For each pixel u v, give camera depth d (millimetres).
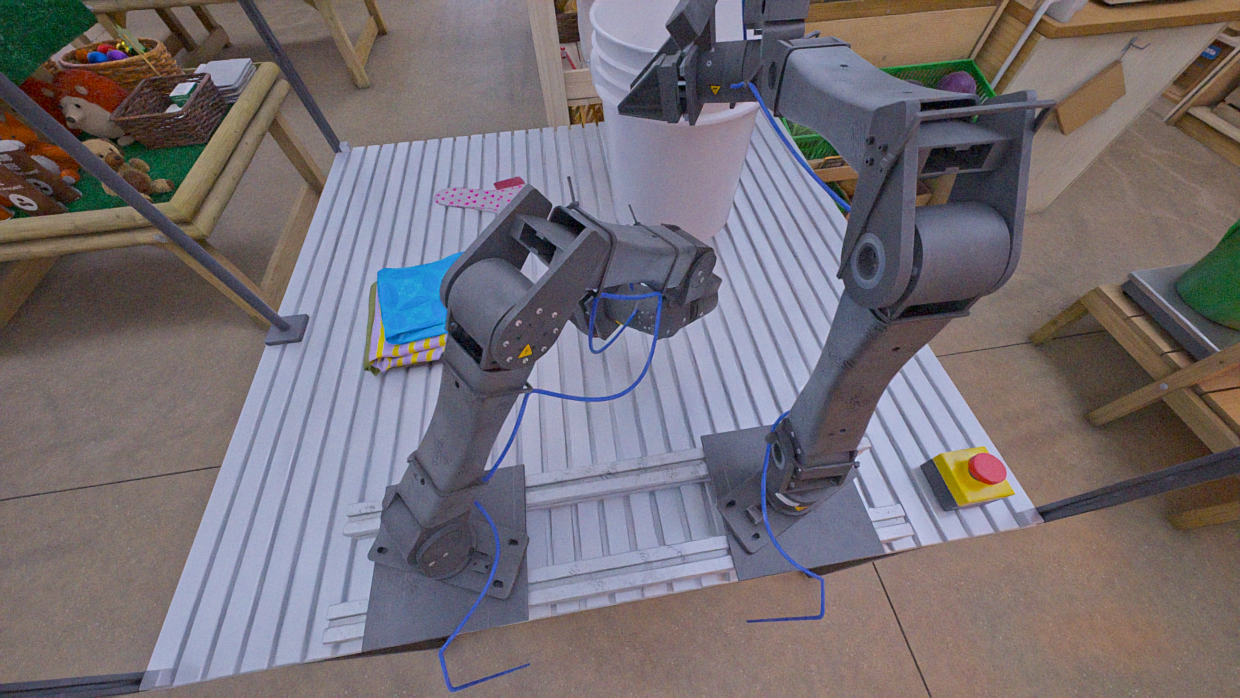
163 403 1664
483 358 317
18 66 1236
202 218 1382
